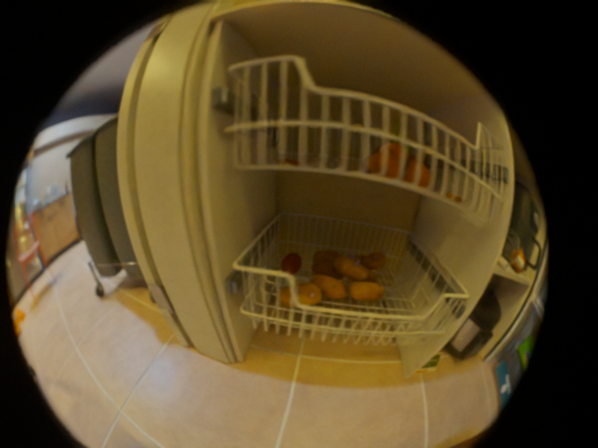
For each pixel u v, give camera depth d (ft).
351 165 1.633
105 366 1.031
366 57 0.437
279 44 0.470
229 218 0.993
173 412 0.926
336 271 1.697
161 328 1.808
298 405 1.161
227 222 0.977
